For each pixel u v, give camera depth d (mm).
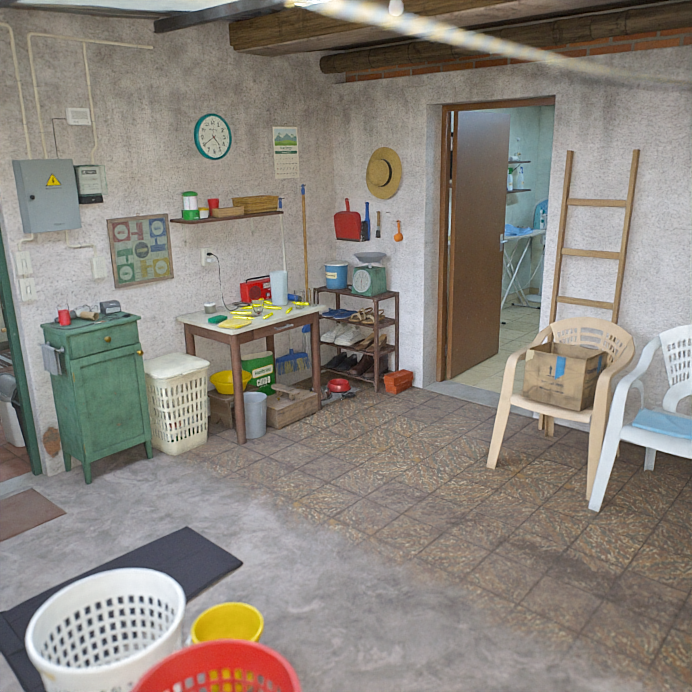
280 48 3973
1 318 5967
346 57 4484
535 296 7648
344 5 562
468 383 4970
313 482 3530
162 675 1639
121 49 3533
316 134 4764
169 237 3942
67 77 3342
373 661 2284
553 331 3794
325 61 4619
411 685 2179
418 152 4434
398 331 4902
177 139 3893
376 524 3121
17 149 3220
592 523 3093
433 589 2652
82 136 3455
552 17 3717
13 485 3564
